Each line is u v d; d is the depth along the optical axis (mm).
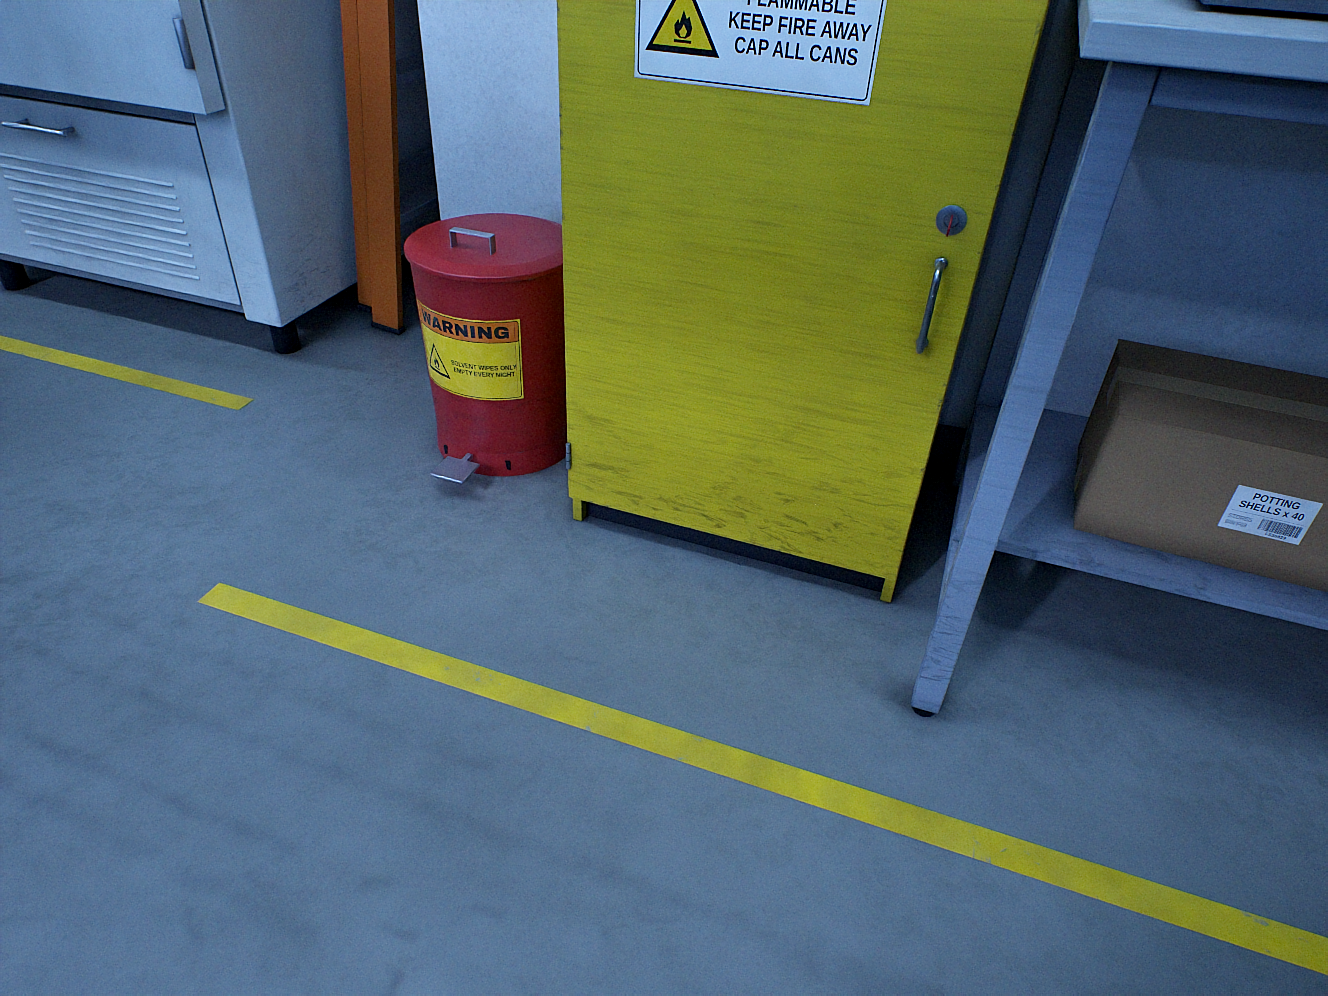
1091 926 1055
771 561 1560
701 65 1108
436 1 1658
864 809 1171
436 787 1176
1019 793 1200
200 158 1815
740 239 1215
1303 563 1237
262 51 1763
